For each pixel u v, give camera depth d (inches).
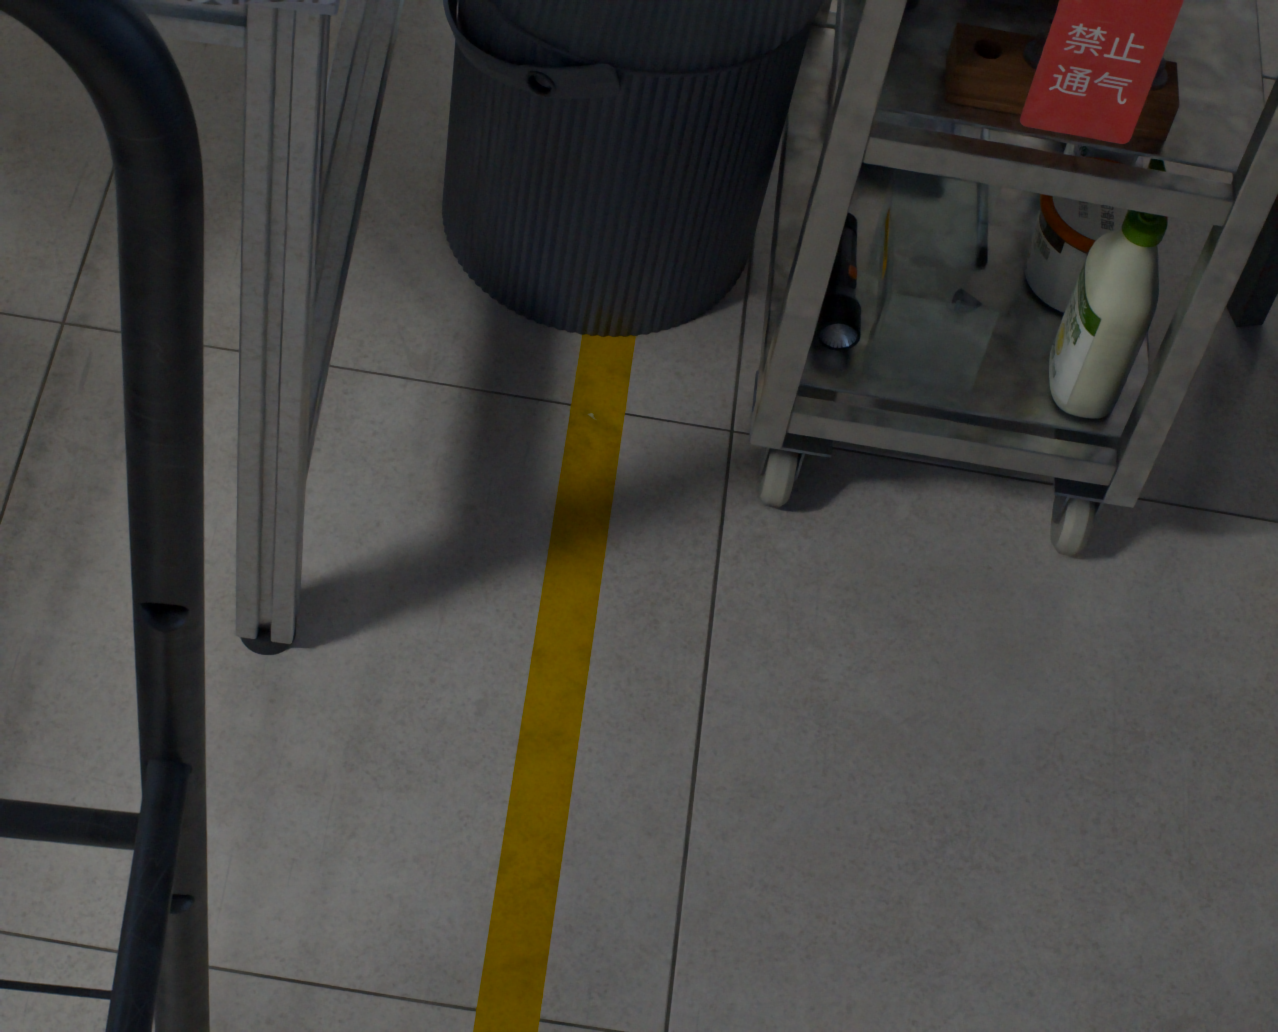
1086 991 79.83
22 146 95.26
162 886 43.04
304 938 77.57
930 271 88.49
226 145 96.55
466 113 88.71
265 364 72.42
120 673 82.28
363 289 93.14
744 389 92.58
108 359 89.78
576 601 86.17
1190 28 78.67
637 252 89.65
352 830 79.99
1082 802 83.98
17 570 84.10
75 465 86.91
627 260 89.87
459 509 87.84
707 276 92.59
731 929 79.61
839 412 84.42
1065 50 69.63
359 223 95.02
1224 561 90.72
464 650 84.48
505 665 84.33
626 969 78.34
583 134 85.13
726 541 88.46
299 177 65.84
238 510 77.31
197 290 35.17
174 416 36.90
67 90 97.26
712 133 85.55
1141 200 74.94
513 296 92.76
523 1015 76.97
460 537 87.15
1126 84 70.34
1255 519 92.09
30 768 79.80
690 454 90.51
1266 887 82.90
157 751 44.16
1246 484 92.97
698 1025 77.51
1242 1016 79.96
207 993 52.47
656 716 83.90
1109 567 89.90
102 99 31.92
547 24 82.78
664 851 80.95
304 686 82.88
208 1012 53.27
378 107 87.04
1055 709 86.04
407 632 84.61
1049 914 81.32
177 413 36.87
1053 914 81.33
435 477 88.52
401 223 95.28
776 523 89.19
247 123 64.43
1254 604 89.75
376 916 78.33
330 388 90.25
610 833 81.10
